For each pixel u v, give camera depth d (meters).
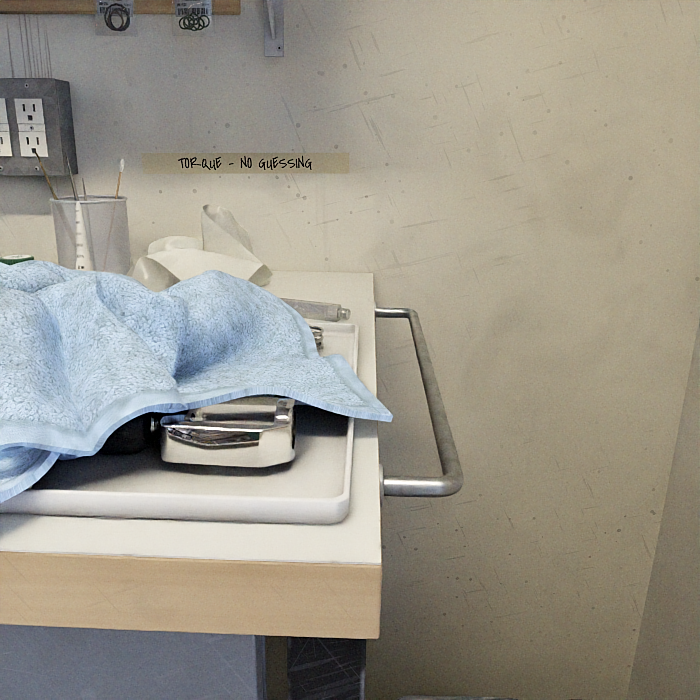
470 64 0.795
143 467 0.337
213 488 0.318
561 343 0.900
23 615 0.283
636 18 0.774
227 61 0.802
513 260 0.867
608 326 0.891
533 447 0.949
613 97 0.802
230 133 0.828
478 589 1.027
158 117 0.824
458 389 0.925
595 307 0.883
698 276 0.867
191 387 0.352
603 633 1.047
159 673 0.335
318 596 0.275
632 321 0.888
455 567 1.015
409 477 0.369
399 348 0.909
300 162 0.835
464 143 0.824
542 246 0.860
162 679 0.336
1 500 0.274
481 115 0.813
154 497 0.292
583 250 0.861
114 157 0.841
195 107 0.819
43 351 0.326
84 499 0.293
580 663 1.066
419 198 0.846
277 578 0.273
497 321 0.893
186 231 0.867
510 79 0.799
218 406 0.362
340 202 0.850
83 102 0.821
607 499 0.972
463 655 1.067
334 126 0.822
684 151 0.819
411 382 0.924
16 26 0.796
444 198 0.845
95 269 0.807
